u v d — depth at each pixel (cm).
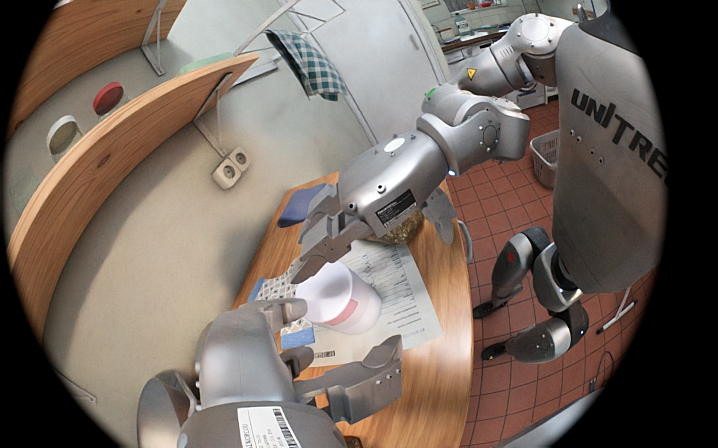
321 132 106.3
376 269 28.4
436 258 24.0
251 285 41.4
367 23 113.0
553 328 12.0
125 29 14.5
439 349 14.9
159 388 10.3
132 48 22.3
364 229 12.7
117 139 13.8
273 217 60.7
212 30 50.1
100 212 18.0
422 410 9.7
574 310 9.6
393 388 5.8
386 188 11.5
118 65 20.0
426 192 12.1
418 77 135.3
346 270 20.5
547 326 13.7
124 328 14.4
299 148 84.5
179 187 36.9
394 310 21.9
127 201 24.4
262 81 72.7
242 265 46.6
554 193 14.2
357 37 123.2
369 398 5.1
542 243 23.1
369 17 109.0
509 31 10.6
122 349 11.3
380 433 8.9
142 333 17.5
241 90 61.2
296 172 78.4
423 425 7.9
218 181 46.2
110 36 11.5
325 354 21.2
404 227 26.0
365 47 128.1
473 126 10.7
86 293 9.9
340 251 13.7
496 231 88.4
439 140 11.9
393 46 122.3
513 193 94.4
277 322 11.9
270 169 66.2
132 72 24.7
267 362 5.1
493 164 120.1
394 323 20.5
